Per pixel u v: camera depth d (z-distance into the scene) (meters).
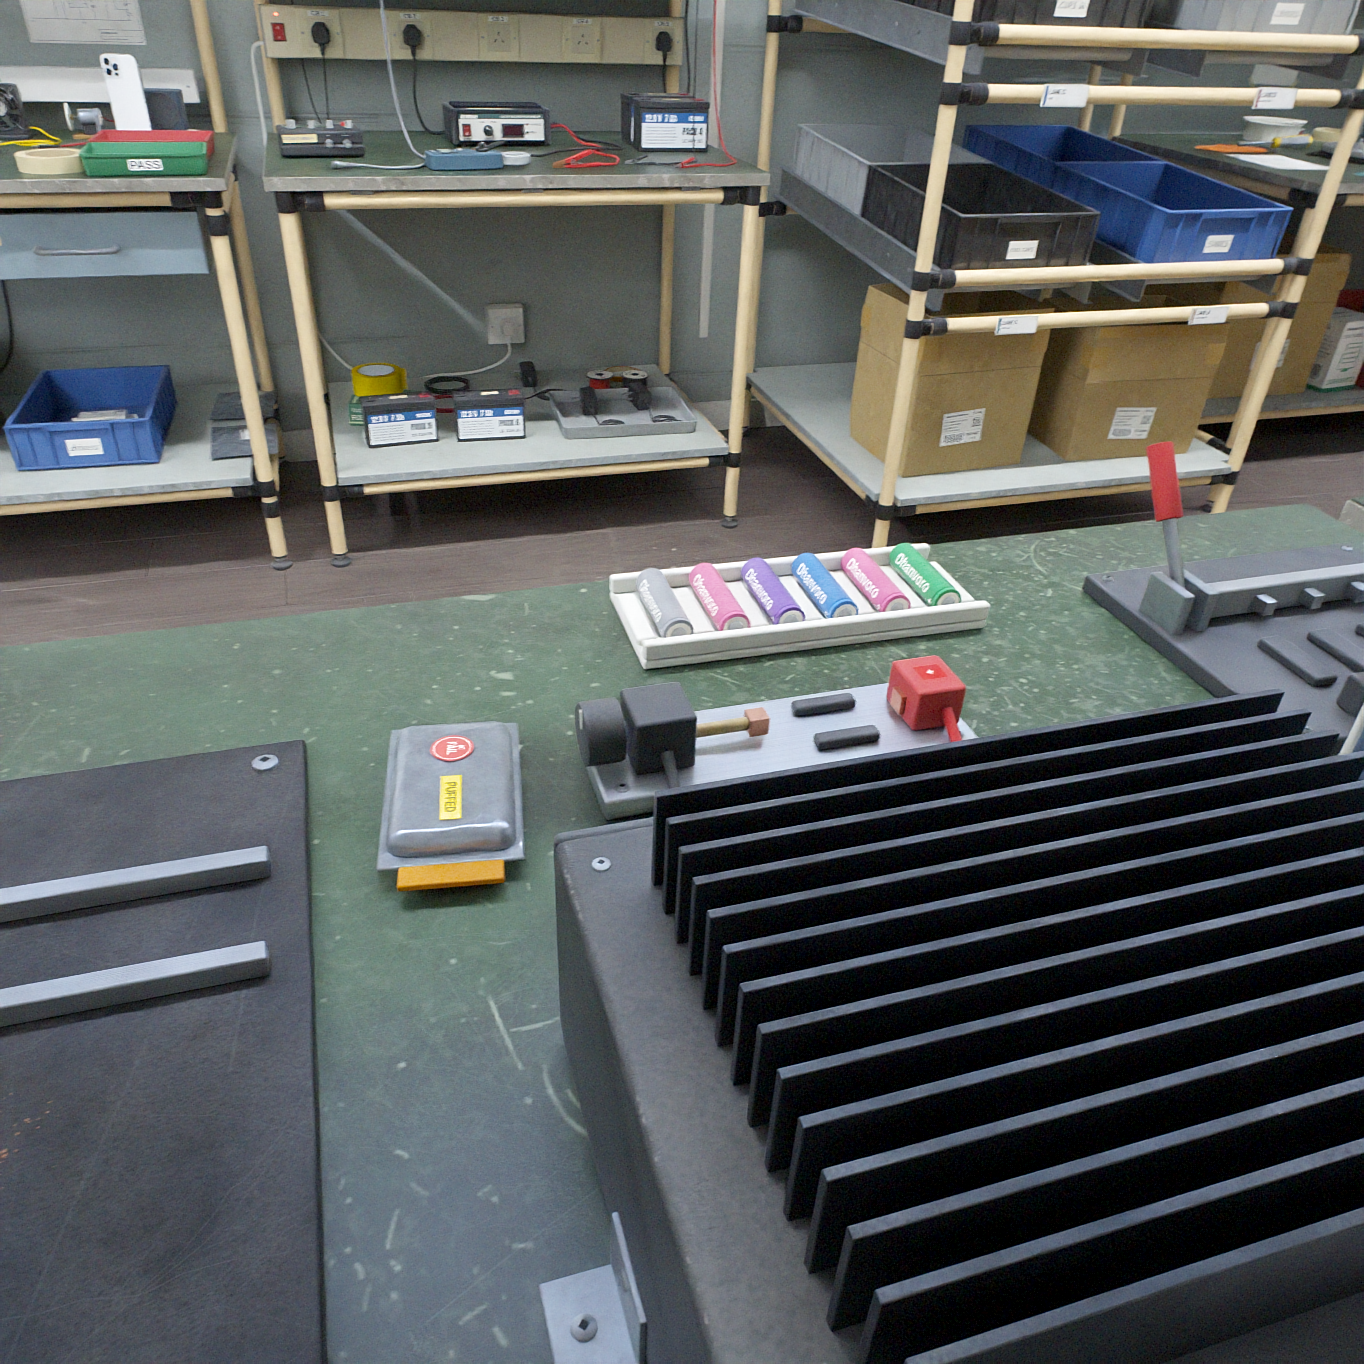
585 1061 0.334
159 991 0.393
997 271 2.012
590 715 0.491
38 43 2.125
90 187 1.765
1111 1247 0.206
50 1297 0.306
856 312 2.949
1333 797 0.317
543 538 2.408
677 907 0.297
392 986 0.413
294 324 2.546
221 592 2.153
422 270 2.563
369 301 2.567
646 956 0.300
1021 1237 0.220
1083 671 0.620
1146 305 2.518
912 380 2.085
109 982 0.387
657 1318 0.269
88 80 2.119
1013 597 0.691
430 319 2.630
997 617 0.669
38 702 0.556
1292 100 1.986
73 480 2.069
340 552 2.244
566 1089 0.378
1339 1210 0.233
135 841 0.462
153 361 2.500
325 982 0.413
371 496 2.558
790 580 0.674
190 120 2.267
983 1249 0.218
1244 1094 0.242
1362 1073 0.255
